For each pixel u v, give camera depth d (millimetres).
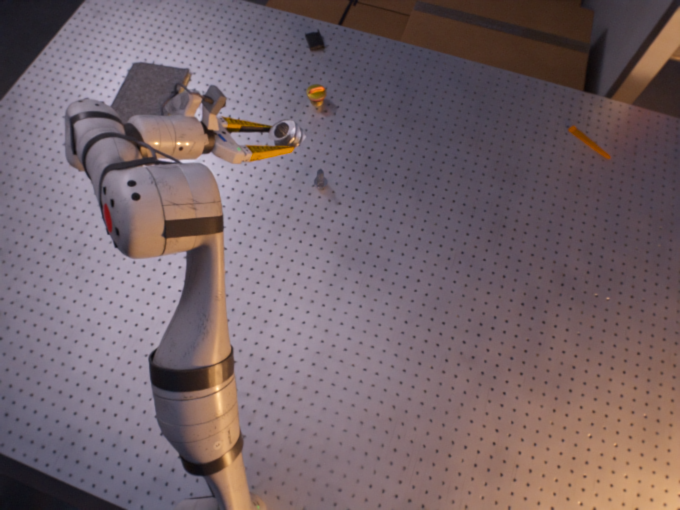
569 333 1017
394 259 1083
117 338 999
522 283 1063
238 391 958
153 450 910
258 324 1016
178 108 814
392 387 966
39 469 892
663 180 1183
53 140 1208
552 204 1155
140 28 1378
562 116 1263
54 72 1304
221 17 1403
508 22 1575
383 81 1304
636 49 1303
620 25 1517
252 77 1304
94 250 1082
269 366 980
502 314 1033
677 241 1112
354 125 1240
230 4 1423
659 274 1077
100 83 1289
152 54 1335
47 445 910
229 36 1368
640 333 1019
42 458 900
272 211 1131
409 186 1164
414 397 958
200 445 522
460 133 1234
